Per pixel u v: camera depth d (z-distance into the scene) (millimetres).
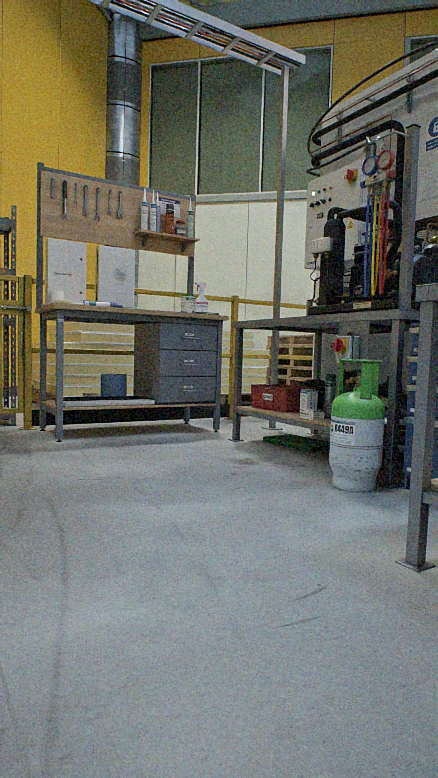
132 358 4924
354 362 2385
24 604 1122
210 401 3674
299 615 1112
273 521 1746
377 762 706
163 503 1918
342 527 1703
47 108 6449
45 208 3434
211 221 8106
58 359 3081
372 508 1929
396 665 936
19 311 3478
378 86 3259
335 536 1615
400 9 7215
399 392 2244
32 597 1156
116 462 2605
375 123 3293
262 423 4281
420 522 1372
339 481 2200
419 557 1383
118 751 713
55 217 3473
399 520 1793
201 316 3537
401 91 3011
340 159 3572
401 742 745
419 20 7192
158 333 3442
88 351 3769
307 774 683
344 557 1445
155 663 923
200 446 3129
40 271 3468
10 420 4012
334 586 1259
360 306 2399
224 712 800
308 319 2703
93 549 1450
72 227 3538
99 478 2266
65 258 3408
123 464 2564
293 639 1016
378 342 3304
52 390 4871
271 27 7670
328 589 1242
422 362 1356
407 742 745
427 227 2507
